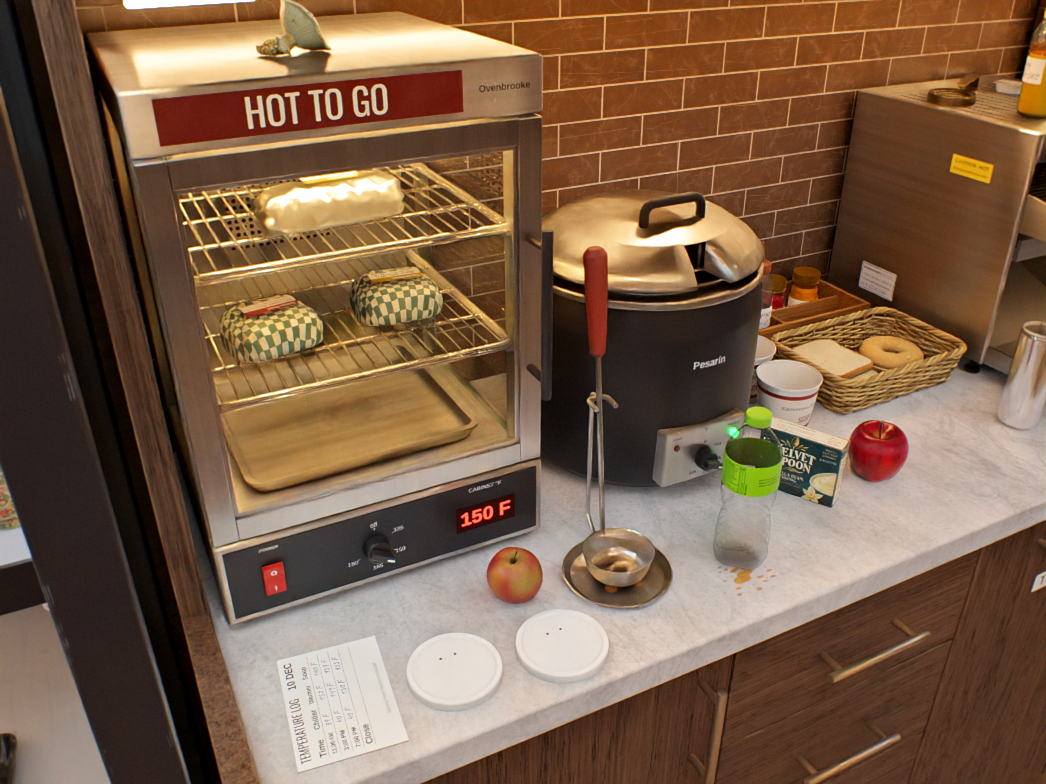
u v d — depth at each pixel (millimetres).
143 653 547
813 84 1547
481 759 929
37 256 426
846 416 1387
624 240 1083
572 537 1132
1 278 422
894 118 1516
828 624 1123
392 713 888
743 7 1417
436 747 855
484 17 1238
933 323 1539
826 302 1656
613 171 1440
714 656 994
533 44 1287
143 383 844
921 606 1214
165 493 903
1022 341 1300
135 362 832
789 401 1296
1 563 783
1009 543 1252
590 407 1049
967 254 1447
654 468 1167
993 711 1487
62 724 1000
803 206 1659
